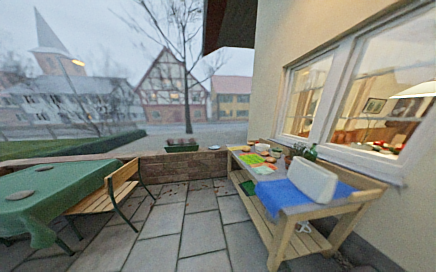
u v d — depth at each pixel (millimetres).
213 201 1392
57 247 931
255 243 932
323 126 964
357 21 659
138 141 4791
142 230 1056
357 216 633
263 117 1719
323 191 510
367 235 705
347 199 566
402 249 581
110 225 1111
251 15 3198
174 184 1753
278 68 1314
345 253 831
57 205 778
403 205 565
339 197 579
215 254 864
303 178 603
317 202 539
